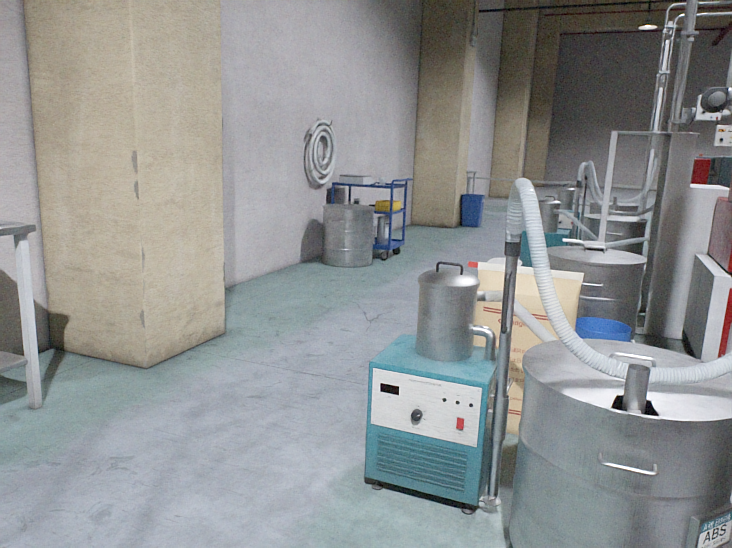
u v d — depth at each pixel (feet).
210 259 11.782
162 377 10.123
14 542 5.905
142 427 8.349
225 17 15.055
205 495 6.809
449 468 6.531
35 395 8.742
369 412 6.812
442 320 6.702
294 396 9.569
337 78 21.441
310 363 11.036
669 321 13.301
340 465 7.560
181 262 10.969
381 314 14.447
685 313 13.146
